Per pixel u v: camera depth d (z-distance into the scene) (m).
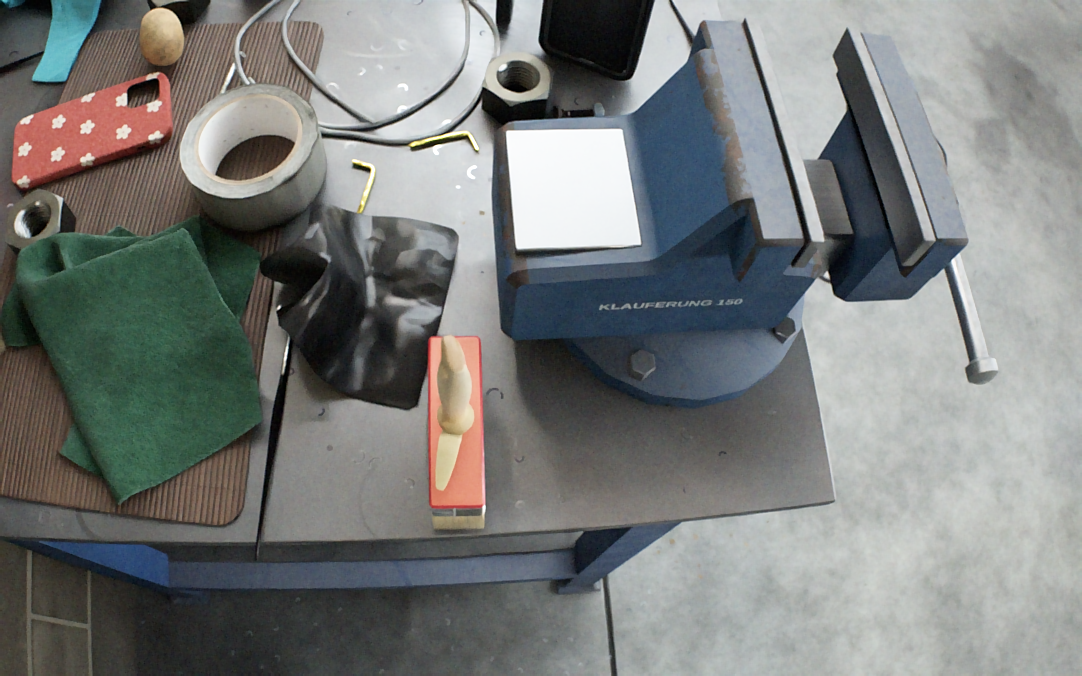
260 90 0.575
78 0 0.637
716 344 0.539
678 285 0.467
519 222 0.452
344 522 0.512
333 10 0.676
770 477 0.541
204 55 0.647
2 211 0.582
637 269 0.451
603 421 0.549
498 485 0.528
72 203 0.584
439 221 0.599
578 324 0.508
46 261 0.535
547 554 1.198
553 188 0.462
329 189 0.604
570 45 0.658
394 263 0.576
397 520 0.515
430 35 0.669
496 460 0.534
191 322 0.535
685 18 0.698
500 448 0.538
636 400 0.556
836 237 0.481
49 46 0.641
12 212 0.544
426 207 0.603
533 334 0.517
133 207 0.586
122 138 0.598
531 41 0.673
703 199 0.417
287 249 0.519
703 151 0.420
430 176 0.613
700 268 0.449
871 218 0.461
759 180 0.397
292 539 0.505
